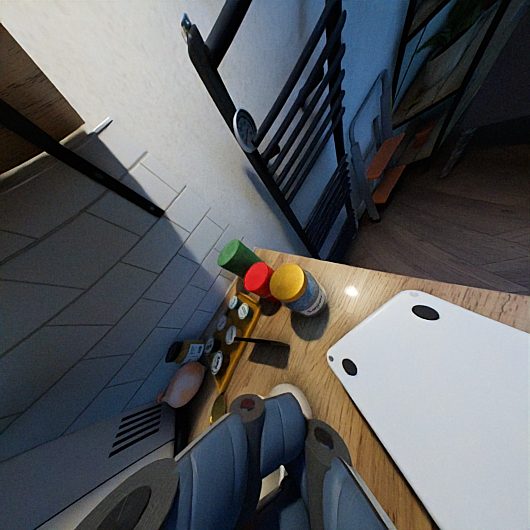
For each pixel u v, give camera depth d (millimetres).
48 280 272
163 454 274
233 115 323
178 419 320
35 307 274
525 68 730
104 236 290
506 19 921
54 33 254
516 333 115
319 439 58
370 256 1068
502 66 757
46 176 252
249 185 474
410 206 1090
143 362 387
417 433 116
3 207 243
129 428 282
